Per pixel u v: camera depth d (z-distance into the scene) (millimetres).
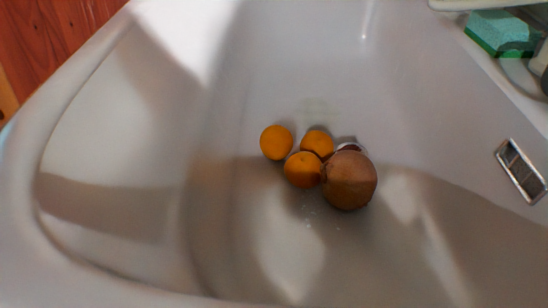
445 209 448
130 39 459
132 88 405
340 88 720
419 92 565
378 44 756
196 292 260
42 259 198
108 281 190
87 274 193
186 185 372
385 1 730
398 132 596
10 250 202
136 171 331
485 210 380
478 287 367
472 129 417
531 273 307
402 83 635
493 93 385
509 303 325
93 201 276
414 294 382
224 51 623
